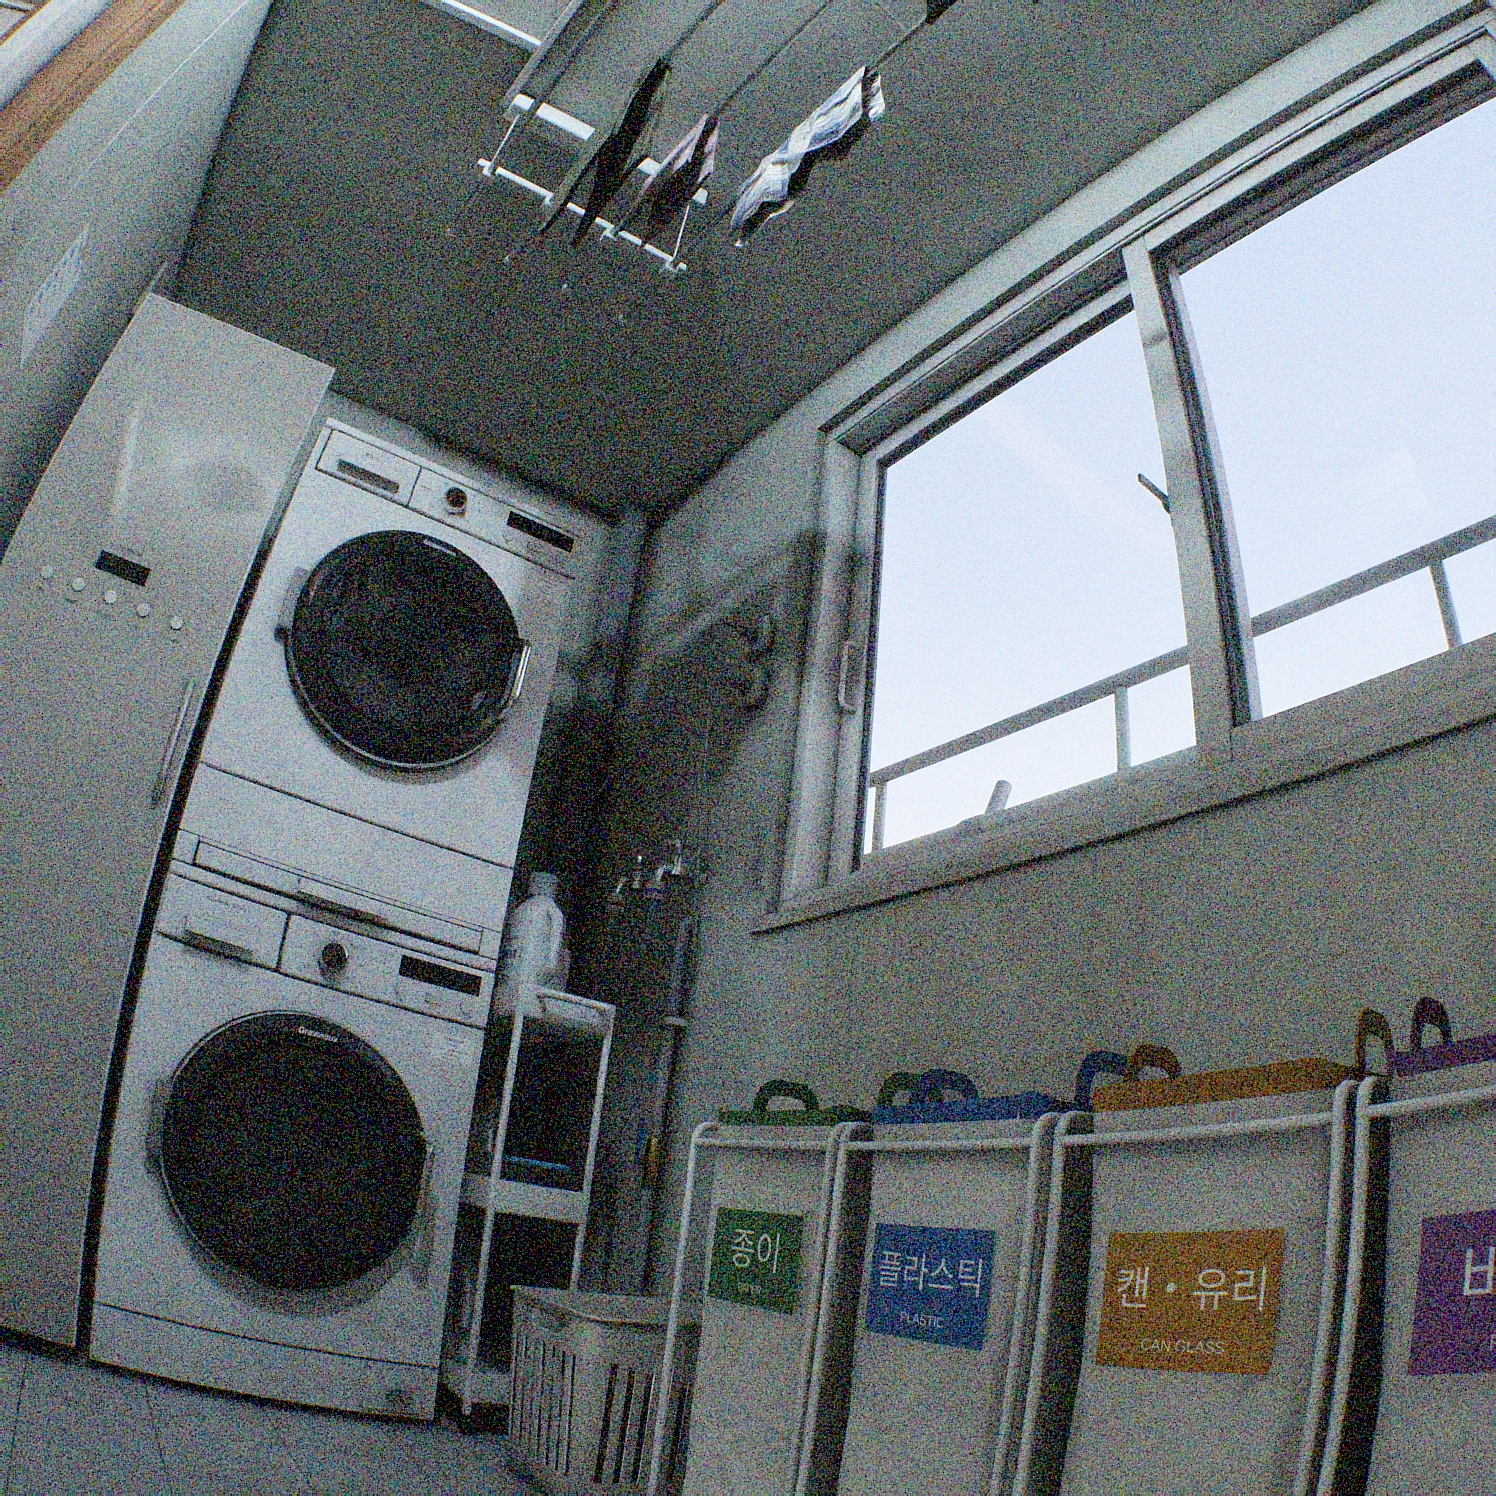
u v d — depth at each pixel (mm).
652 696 2594
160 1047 1388
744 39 1544
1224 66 1399
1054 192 1772
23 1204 1152
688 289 2159
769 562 2312
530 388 2506
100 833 1391
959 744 1988
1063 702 1788
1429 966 864
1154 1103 807
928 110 1645
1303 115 1310
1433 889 887
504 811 1863
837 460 2284
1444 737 921
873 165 1788
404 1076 1619
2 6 1238
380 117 1725
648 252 1766
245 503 1668
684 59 1596
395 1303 1485
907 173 1795
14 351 1157
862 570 2174
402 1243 1527
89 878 1363
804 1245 1116
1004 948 1384
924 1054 1440
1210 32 1340
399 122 1740
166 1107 1342
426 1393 1460
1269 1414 606
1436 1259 545
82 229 1187
